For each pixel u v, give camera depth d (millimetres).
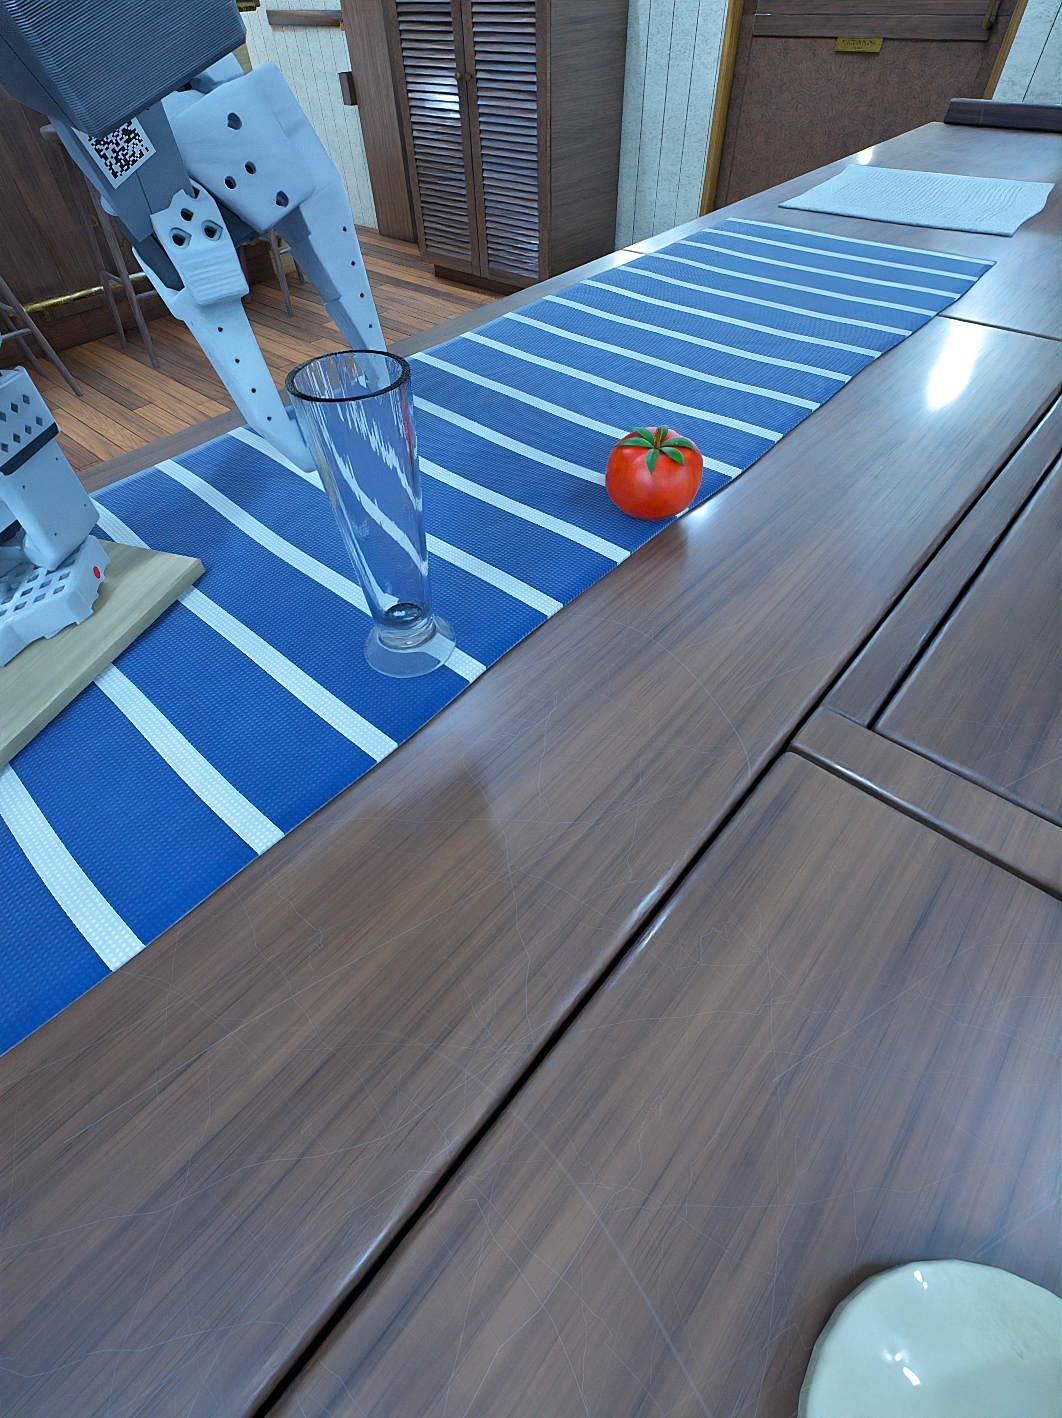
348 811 271
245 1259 178
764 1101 199
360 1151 193
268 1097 203
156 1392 162
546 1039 214
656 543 387
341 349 2879
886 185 927
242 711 307
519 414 498
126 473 461
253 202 202
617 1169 189
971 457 441
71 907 244
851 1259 174
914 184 926
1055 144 1083
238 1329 169
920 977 221
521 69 2518
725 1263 174
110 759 291
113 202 180
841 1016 214
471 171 2914
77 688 313
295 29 3700
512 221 2929
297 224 225
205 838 261
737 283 677
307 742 292
